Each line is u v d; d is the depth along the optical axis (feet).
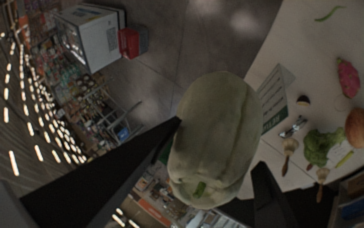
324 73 0.851
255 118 0.294
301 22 0.766
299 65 1.009
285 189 2.131
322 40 0.711
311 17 0.669
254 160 2.254
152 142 0.168
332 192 3.709
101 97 14.705
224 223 13.249
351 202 1.698
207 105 0.283
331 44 0.660
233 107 0.276
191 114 0.280
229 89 0.313
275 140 1.714
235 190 0.206
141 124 14.518
